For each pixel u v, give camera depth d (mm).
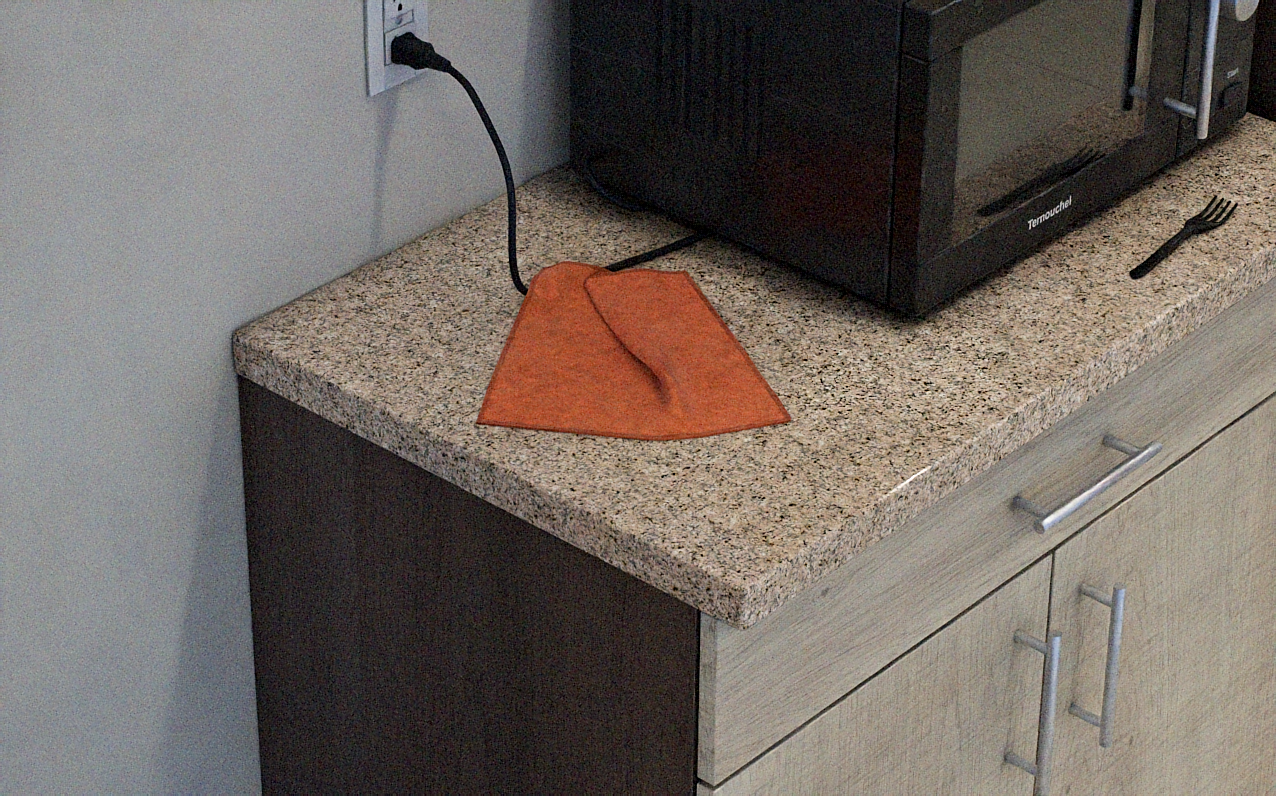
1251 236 3058
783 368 2864
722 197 3005
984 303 2956
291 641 3031
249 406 2939
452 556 2830
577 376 2847
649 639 2701
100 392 2820
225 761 3105
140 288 2813
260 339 2897
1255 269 3039
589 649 2756
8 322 2715
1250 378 3174
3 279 2695
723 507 2689
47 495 2815
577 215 3081
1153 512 3122
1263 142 3208
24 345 2737
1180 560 3196
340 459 2882
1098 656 3139
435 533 2833
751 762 2755
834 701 2824
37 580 2841
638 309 2921
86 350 2791
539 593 2771
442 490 2805
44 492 2811
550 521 2719
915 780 2963
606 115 3064
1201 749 3374
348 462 2876
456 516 2806
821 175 2915
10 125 2644
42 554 2835
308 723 3062
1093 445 2993
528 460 2744
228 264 2881
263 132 2857
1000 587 2962
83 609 2895
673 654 2688
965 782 3032
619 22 3008
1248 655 3380
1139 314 2942
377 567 2905
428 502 2823
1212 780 3418
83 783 2971
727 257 3020
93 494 2856
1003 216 2957
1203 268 3009
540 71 3100
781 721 2762
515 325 2914
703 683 2681
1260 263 3042
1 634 2831
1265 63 3253
